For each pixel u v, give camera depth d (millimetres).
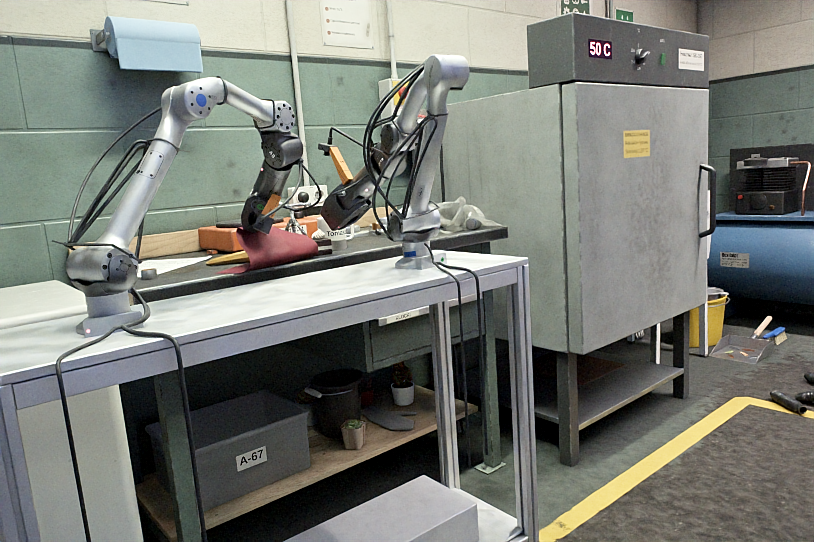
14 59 1620
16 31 1618
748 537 1676
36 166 1673
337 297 1133
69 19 1694
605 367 2687
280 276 1499
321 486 2124
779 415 2410
